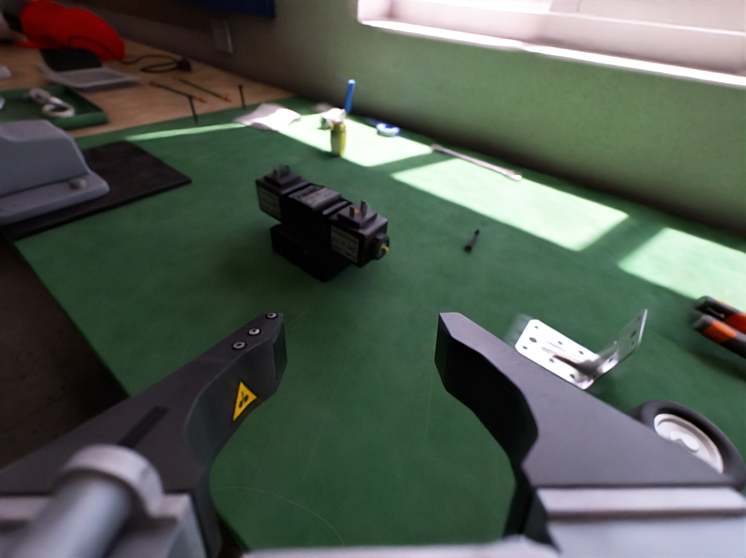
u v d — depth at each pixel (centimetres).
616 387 28.1
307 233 34.6
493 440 23.9
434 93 71.1
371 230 30.1
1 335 120.8
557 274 39.5
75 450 6.9
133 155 53.0
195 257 36.5
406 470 21.9
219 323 29.8
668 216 53.7
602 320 34.2
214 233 40.1
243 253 37.7
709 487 6.3
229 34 100.8
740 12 49.0
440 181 56.8
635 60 57.3
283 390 25.5
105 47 97.3
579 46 61.8
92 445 7.0
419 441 23.4
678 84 48.1
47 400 104.5
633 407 26.8
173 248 37.4
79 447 6.9
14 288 138.2
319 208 32.6
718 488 6.3
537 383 9.1
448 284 36.5
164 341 27.9
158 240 38.2
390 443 23.1
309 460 21.9
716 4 50.0
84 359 116.2
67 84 76.2
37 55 103.8
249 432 22.9
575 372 28.8
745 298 38.9
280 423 23.5
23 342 119.4
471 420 24.9
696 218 54.6
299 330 30.0
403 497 20.7
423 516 20.0
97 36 101.4
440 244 42.3
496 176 60.5
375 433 23.5
